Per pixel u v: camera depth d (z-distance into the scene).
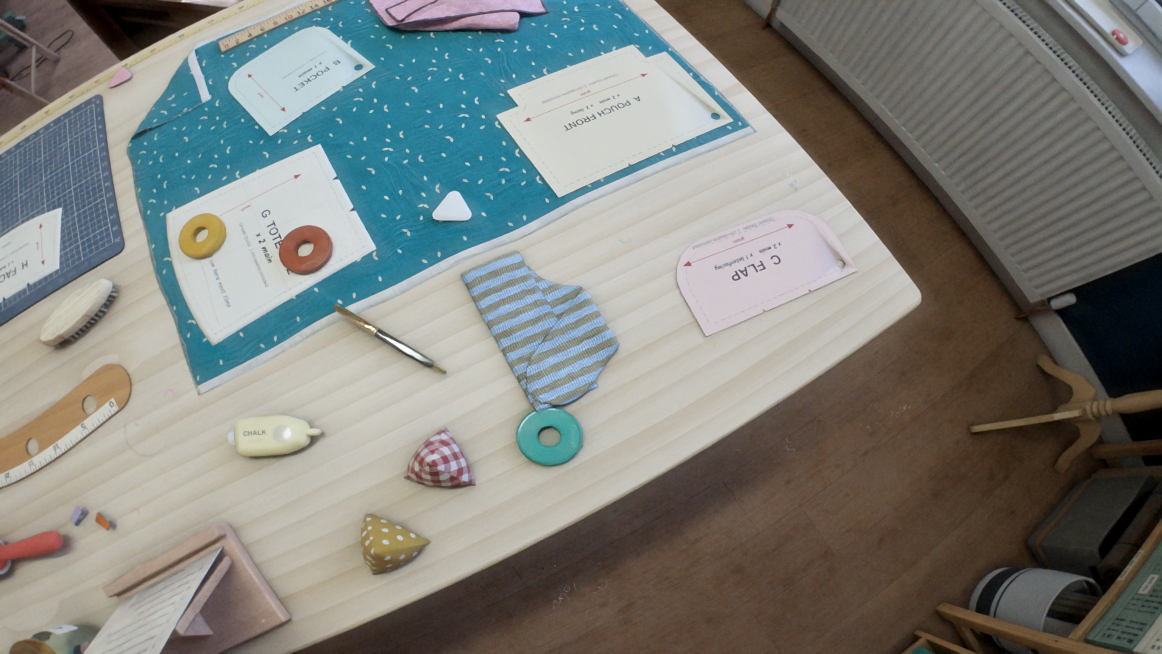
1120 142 0.962
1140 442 1.235
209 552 0.425
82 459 0.455
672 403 0.525
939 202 1.705
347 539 0.460
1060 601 1.026
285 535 0.455
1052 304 1.395
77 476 0.448
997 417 1.454
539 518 0.480
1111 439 1.401
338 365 0.516
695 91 0.654
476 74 0.645
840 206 0.614
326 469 0.481
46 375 0.480
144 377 0.493
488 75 0.645
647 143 0.622
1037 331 1.558
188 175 0.577
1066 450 1.331
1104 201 1.078
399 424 0.501
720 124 0.639
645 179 0.607
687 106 0.645
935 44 1.299
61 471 0.447
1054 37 1.044
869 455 1.399
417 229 0.570
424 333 0.533
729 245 0.584
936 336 1.534
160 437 0.474
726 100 0.655
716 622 1.228
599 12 0.696
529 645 1.185
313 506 0.467
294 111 0.612
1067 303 1.341
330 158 0.594
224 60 0.640
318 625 0.427
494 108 0.628
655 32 0.689
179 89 0.618
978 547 1.312
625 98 0.643
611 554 1.280
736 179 0.616
